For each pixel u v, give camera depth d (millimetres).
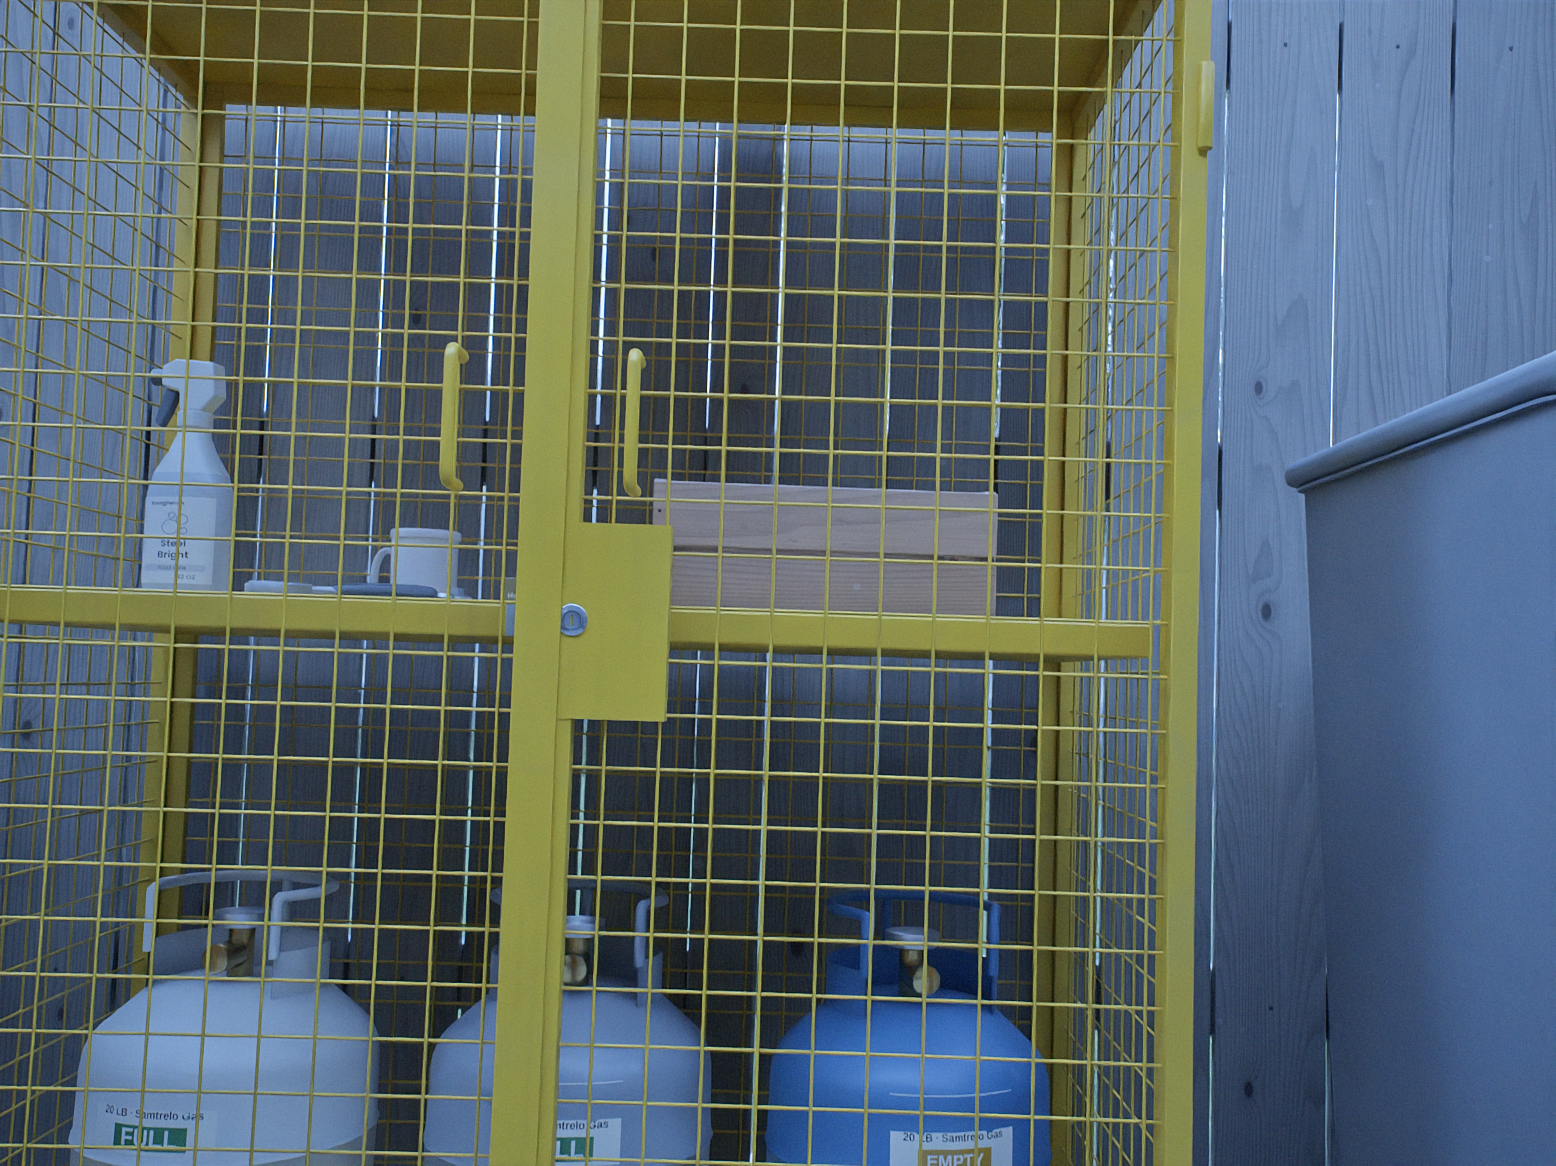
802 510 1552
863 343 2049
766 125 2041
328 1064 1580
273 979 1371
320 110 2070
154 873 1935
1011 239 2057
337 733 2020
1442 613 1397
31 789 2016
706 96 1988
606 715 1370
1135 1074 1990
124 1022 1579
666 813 1955
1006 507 2035
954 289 2052
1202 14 1409
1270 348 2047
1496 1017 1303
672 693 2020
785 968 1940
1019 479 2037
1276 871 2005
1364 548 1583
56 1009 1999
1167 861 1364
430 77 1960
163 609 1448
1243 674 2021
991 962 1618
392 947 2002
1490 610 1303
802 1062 1580
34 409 2050
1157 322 1401
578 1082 1514
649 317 2051
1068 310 1977
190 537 1395
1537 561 1222
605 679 1372
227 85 2005
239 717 2021
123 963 2002
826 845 1949
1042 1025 1930
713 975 1974
